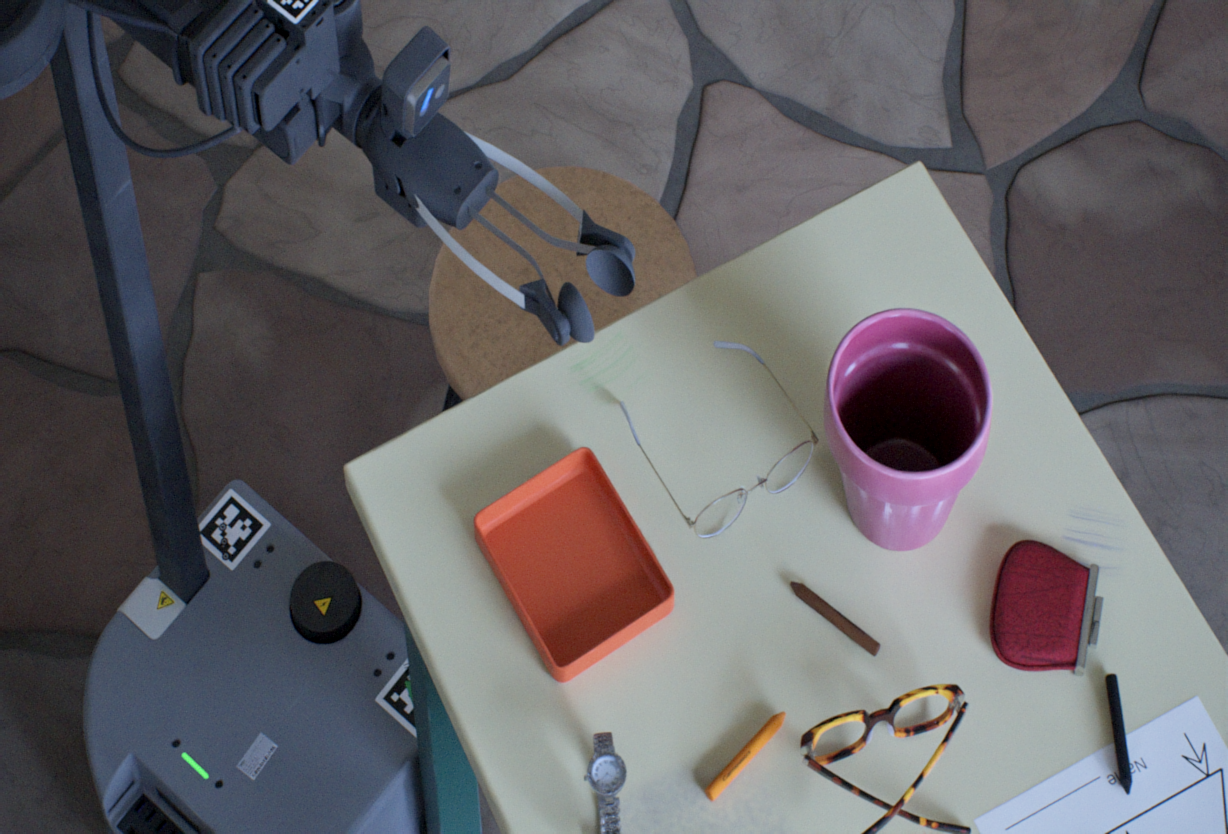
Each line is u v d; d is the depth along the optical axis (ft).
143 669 9.026
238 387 10.240
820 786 7.260
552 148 10.780
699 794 7.255
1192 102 10.833
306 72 6.588
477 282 9.074
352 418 10.160
